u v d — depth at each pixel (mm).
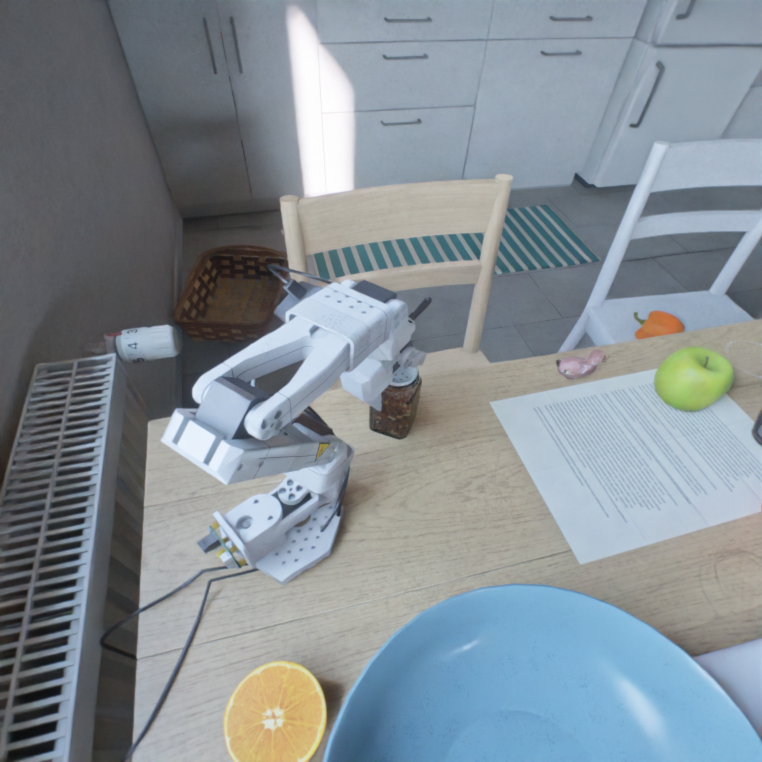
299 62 1726
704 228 1061
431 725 348
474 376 600
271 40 1652
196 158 1903
